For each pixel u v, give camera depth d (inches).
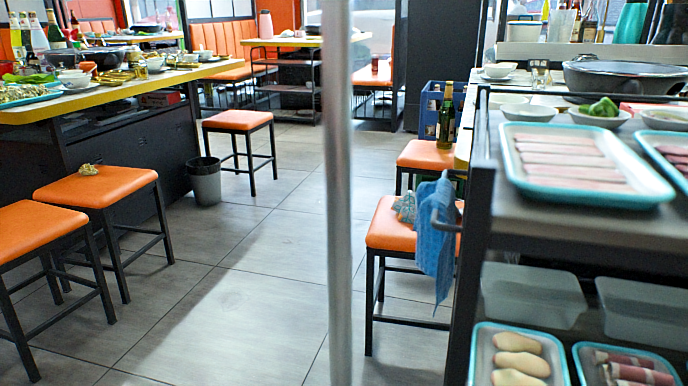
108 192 59.17
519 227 14.85
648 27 72.72
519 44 78.96
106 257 76.12
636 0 73.17
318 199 98.29
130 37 179.97
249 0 197.26
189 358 54.02
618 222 14.35
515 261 55.14
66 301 64.69
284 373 51.71
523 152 20.11
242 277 70.20
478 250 15.54
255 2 200.53
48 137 69.72
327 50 12.81
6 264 45.53
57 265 64.63
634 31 74.27
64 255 65.54
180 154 93.42
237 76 159.16
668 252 13.79
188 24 156.67
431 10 130.64
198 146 99.10
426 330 58.37
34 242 47.86
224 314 61.76
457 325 17.04
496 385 24.21
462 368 17.79
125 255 76.70
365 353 54.15
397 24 134.82
